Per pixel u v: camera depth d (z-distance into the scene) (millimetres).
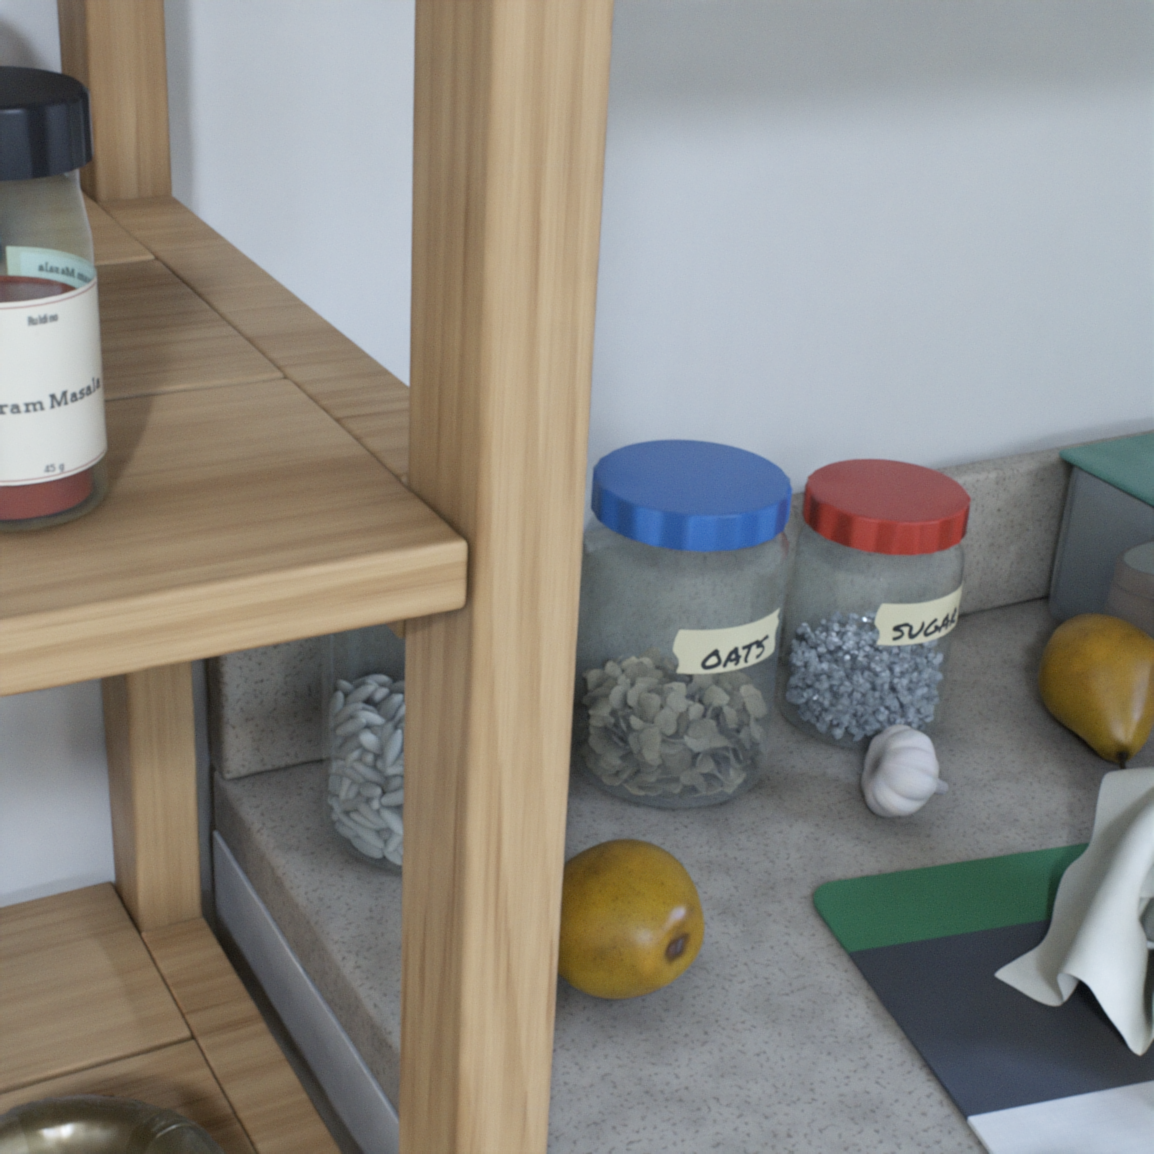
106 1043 795
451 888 512
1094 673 932
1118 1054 741
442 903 520
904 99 957
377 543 454
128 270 639
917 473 944
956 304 1031
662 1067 724
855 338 1006
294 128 809
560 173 426
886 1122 703
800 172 945
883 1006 764
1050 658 953
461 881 505
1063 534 1096
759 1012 757
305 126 811
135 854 850
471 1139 542
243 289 628
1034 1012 762
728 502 836
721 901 824
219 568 438
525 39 408
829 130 943
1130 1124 706
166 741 831
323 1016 808
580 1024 745
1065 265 1058
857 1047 741
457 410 455
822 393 1011
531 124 417
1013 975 780
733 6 887
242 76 789
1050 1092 719
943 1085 721
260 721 883
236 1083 778
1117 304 1090
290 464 495
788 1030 748
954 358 1046
